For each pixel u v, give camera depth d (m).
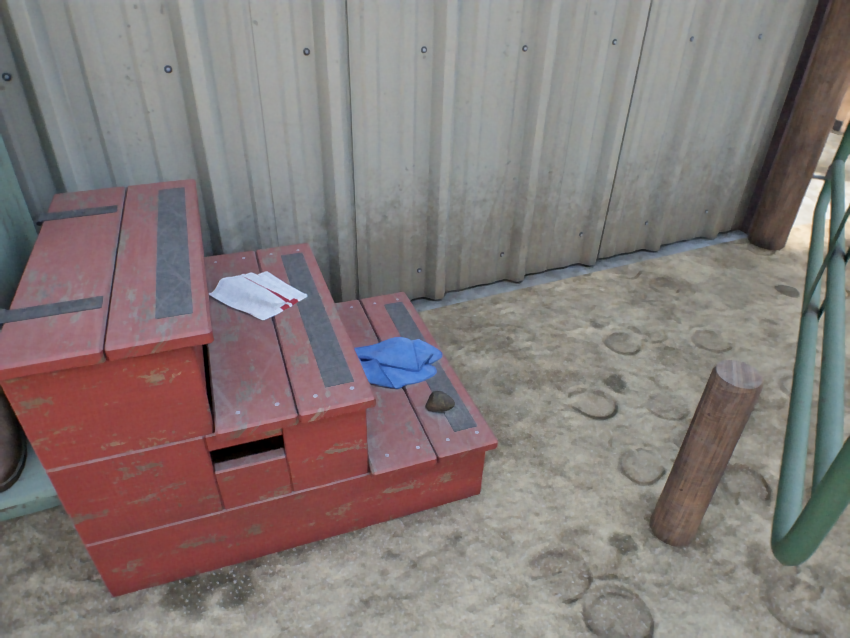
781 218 2.186
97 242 0.978
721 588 1.089
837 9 1.817
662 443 1.398
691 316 1.859
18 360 0.717
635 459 1.354
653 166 1.997
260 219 1.509
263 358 1.032
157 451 0.890
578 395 1.532
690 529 1.127
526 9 1.509
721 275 2.086
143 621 1.004
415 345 1.358
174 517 0.978
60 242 0.975
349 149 1.513
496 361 1.640
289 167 1.471
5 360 0.716
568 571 1.113
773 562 1.137
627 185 1.994
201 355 0.986
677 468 1.084
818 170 3.070
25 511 1.165
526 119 1.685
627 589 1.085
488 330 1.761
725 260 2.182
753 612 1.050
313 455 1.014
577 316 1.838
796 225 2.468
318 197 1.549
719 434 0.985
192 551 1.039
